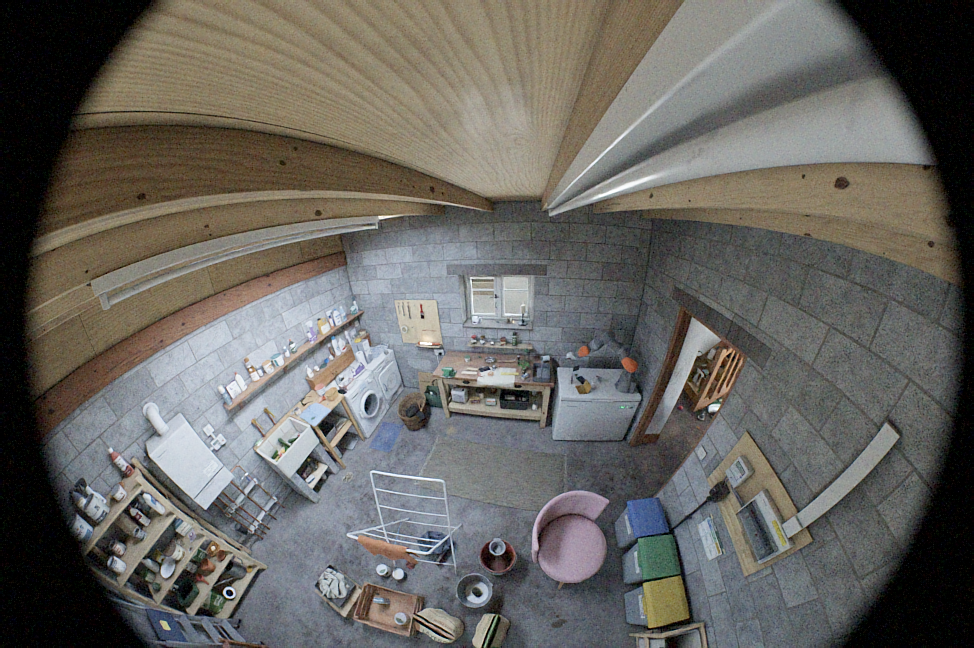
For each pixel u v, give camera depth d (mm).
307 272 2430
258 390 1779
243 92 114
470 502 2176
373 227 1423
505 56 193
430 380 3802
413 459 2685
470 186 1352
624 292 2695
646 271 2524
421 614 888
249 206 564
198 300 1120
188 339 1034
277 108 182
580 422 2689
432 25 127
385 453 2735
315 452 2125
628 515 1486
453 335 3388
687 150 88
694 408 2956
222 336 1387
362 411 2802
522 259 2755
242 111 145
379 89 234
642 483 2141
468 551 1673
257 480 1538
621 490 2122
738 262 1055
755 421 837
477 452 2808
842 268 336
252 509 1353
